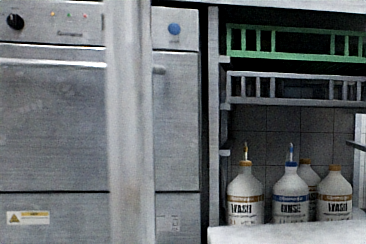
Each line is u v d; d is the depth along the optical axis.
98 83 1.250
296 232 1.096
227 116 1.869
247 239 1.024
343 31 1.416
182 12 1.263
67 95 1.240
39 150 1.247
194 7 1.339
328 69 1.738
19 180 1.248
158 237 1.348
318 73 1.901
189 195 1.348
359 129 1.975
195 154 1.323
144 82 1.078
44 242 1.293
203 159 1.431
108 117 0.662
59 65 1.177
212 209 1.395
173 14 1.260
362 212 1.907
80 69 1.192
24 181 1.251
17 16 1.186
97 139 1.269
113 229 0.685
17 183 1.248
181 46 1.275
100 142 1.272
